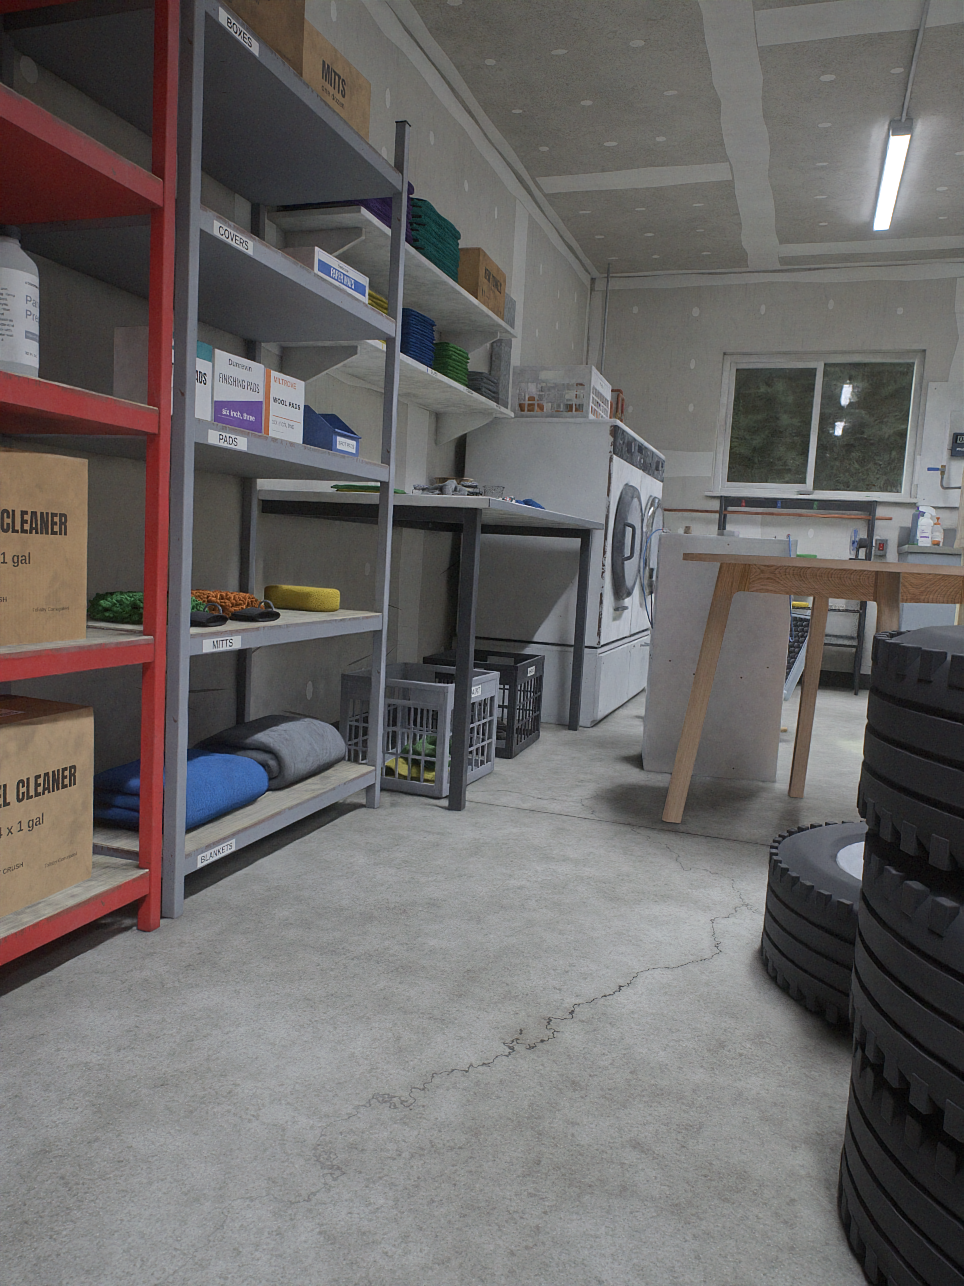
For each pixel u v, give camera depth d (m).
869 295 5.795
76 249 1.881
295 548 3.014
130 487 2.265
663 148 4.299
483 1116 1.234
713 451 6.175
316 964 1.651
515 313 4.894
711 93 3.773
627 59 3.552
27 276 1.436
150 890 1.736
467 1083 1.308
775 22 3.256
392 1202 1.062
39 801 1.541
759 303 6.009
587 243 5.657
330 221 2.684
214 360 1.962
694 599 3.239
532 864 2.248
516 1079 1.325
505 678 3.358
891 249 5.465
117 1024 1.413
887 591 2.217
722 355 6.109
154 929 1.755
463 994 1.570
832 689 5.893
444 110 3.817
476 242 4.281
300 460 2.110
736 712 3.253
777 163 4.391
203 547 2.557
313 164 2.324
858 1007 1.016
